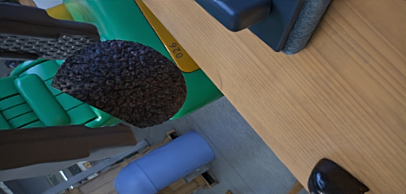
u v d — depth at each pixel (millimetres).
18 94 508
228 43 273
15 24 145
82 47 178
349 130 216
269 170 2791
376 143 202
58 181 12187
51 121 502
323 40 186
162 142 4716
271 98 271
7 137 121
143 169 3637
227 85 324
